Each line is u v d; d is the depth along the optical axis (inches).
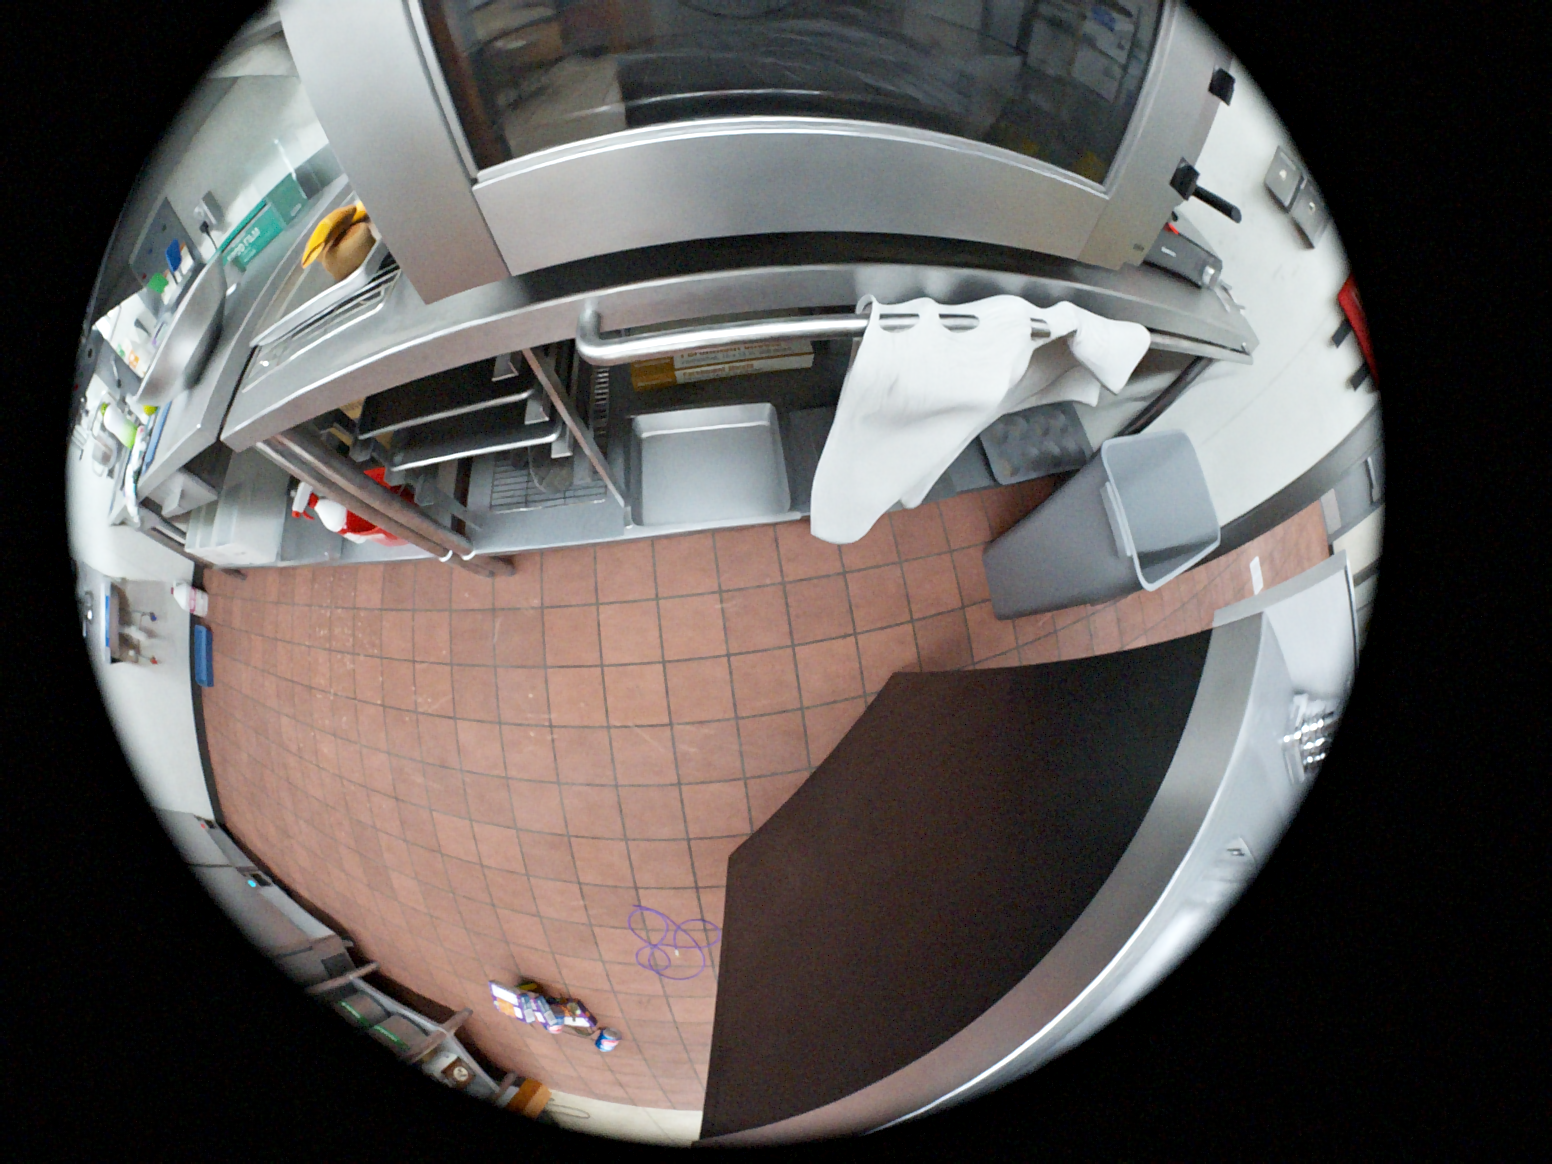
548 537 33.75
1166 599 35.11
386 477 21.66
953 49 10.35
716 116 6.27
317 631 37.60
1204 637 6.04
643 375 37.37
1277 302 7.58
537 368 17.58
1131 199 5.78
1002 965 3.68
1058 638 35.70
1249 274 9.81
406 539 27.80
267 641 36.00
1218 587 33.77
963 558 40.27
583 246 7.73
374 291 10.30
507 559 41.91
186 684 23.82
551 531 33.95
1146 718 6.78
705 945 24.54
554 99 11.17
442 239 6.53
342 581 40.65
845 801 22.52
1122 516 19.11
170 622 24.43
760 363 38.03
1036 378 14.42
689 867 29.02
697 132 5.89
